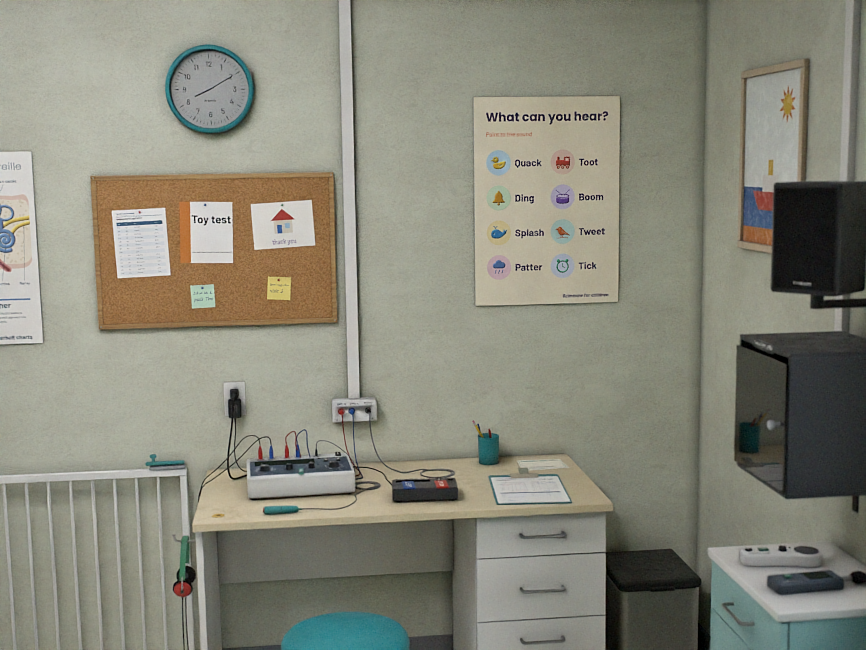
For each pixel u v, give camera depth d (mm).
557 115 3842
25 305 3722
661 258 3962
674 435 4057
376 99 3772
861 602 2640
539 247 3896
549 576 3475
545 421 3993
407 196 3828
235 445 3876
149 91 3684
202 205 3739
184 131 3714
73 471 3823
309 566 3919
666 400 4035
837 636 2615
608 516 4070
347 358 3862
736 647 2870
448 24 3766
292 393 3874
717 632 3000
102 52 3650
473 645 3559
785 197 2672
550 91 3837
